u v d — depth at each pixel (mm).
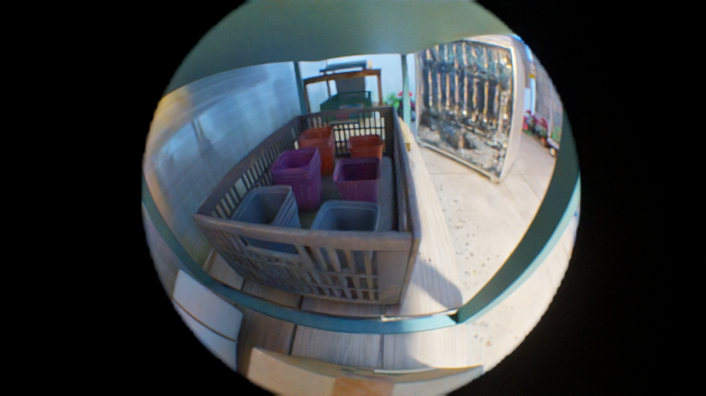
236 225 213
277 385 65
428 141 1306
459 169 1104
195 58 96
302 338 256
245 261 299
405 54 848
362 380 81
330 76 1113
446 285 325
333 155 679
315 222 352
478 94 782
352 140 694
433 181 1026
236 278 362
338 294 300
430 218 489
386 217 501
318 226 359
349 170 558
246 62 309
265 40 199
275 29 163
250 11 71
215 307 178
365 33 312
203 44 76
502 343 258
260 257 265
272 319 285
